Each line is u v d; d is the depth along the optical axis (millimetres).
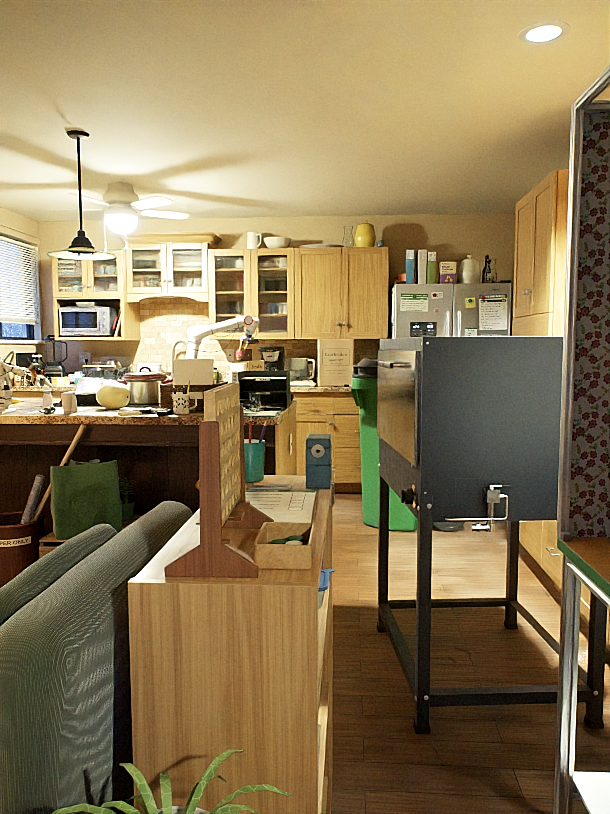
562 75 2861
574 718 1542
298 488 1562
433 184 4790
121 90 3014
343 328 5680
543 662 2608
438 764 1975
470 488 2061
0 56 2657
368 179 4640
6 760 832
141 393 3811
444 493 2061
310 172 4448
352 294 5653
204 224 6033
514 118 3402
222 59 2691
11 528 3181
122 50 2606
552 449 2064
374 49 2605
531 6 2278
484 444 2052
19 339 5928
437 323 5205
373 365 4329
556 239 3273
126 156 4060
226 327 5226
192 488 3554
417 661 2118
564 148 3923
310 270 5661
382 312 5642
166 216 5025
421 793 1847
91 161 4167
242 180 4657
